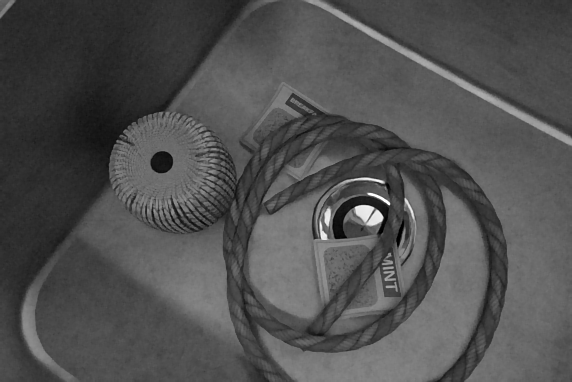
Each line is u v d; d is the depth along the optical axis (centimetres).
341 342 37.0
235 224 40.2
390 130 42.8
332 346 36.9
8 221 34.4
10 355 36.9
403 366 38.6
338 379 38.4
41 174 34.6
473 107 43.2
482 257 40.4
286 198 40.5
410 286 39.9
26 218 35.7
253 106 43.4
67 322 39.5
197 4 39.5
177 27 38.8
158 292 39.9
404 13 41.4
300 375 38.5
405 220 40.9
